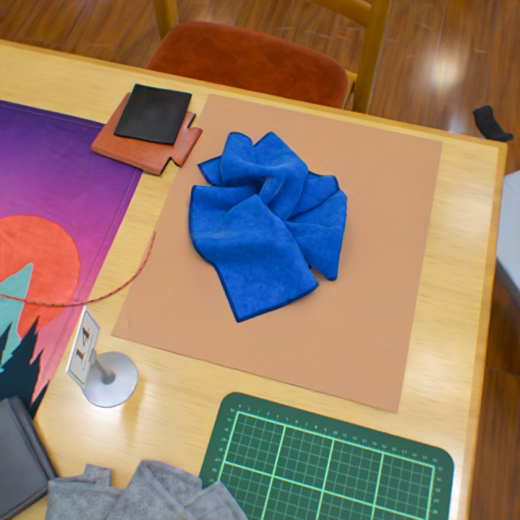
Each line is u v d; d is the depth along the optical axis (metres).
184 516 0.547
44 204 0.744
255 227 0.682
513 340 1.406
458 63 1.809
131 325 0.669
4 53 0.864
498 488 1.257
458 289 0.686
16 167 0.770
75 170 0.767
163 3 1.239
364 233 0.719
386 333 0.661
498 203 0.739
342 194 0.725
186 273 0.697
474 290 0.685
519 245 1.296
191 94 0.806
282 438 0.609
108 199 0.746
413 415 0.621
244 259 0.683
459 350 0.652
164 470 0.584
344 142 0.782
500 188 0.749
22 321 0.672
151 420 0.622
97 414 0.625
